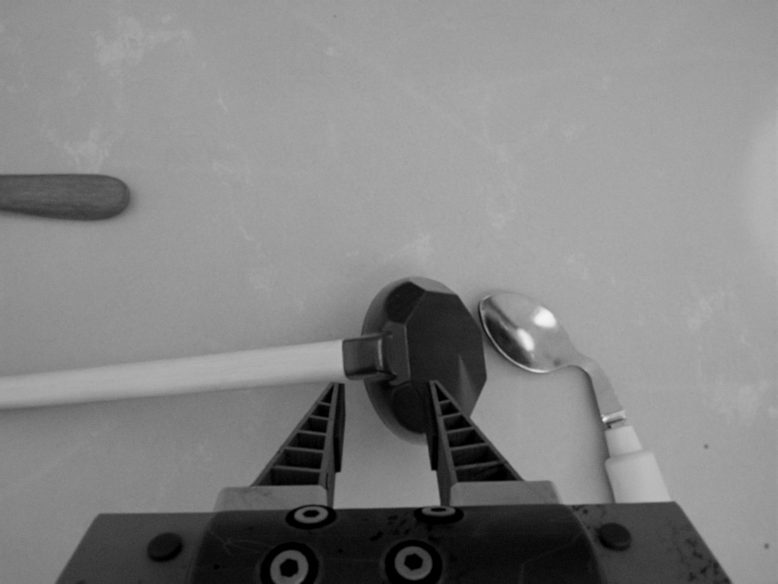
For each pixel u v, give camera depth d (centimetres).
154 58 29.5
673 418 27.1
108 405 25.8
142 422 25.7
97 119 28.7
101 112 28.8
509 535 8.9
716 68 31.3
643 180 29.6
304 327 27.0
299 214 28.2
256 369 21.3
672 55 31.3
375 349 20.7
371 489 25.6
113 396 22.5
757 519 26.3
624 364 27.5
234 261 27.5
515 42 30.9
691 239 29.1
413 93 29.9
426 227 28.4
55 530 24.5
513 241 28.5
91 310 26.6
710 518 26.2
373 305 22.7
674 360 27.7
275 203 28.2
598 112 30.3
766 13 32.3
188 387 21.8
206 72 29.5
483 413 26.6
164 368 22.0
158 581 10.2
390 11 30.9
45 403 23.2
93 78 29.1
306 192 28.4
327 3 30.8
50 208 26.9
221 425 25.9
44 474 25.0
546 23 31.3
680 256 28.8
